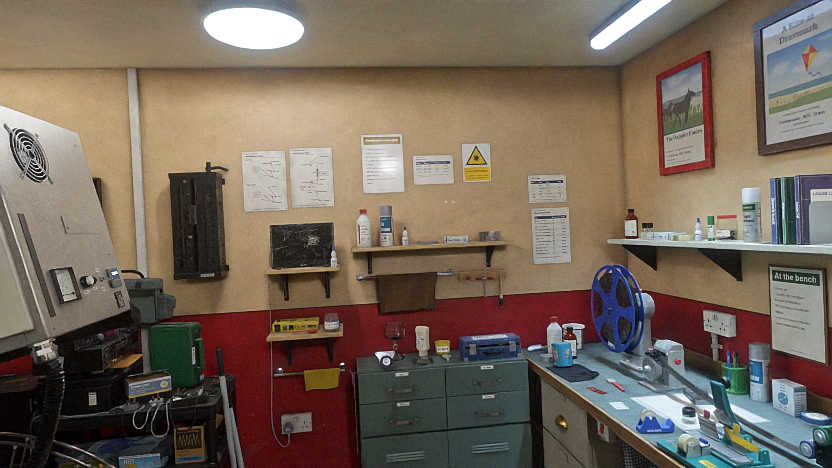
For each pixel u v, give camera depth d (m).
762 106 1.861
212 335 2.568
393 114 2.676
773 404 1.775
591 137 2.816
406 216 2.689
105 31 2.051
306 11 1.951
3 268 0.994
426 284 2.634
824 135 1.627
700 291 2.269
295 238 2.487
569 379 2.187
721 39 2.075
